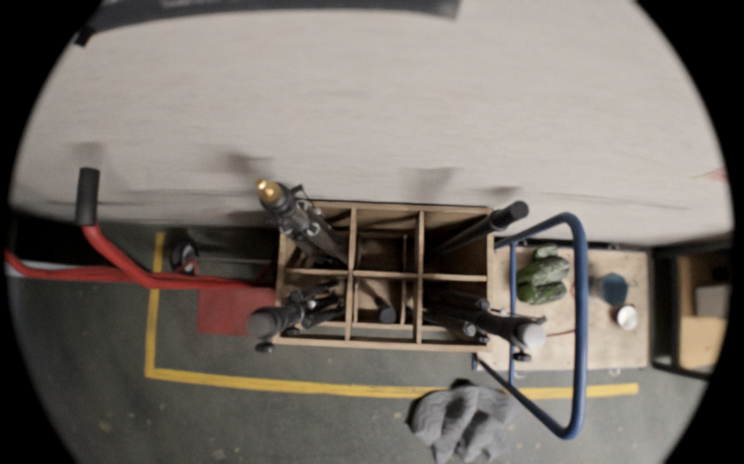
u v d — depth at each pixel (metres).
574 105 0.418
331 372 1.502
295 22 0.305
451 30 0.308
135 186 0.899
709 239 1.262
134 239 1.586
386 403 1.484
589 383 1.485
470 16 0.287
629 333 1.320
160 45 0.329
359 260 1.450
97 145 0.600
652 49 0.283
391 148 0.603
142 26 0.295
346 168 0.717
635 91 0.365
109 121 0.502
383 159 0.657
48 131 0.514
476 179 0.750
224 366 1.507
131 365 1.506
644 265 1.357
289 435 1.466
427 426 1.384
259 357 1.512
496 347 1.319
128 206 1.169
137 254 1.576
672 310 1.393
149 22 0.290
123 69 0.366
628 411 1.463
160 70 0.376
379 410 1.480
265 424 1.473
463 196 0.892
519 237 0.930
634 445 1.438
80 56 0.324
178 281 0.724
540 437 1.456
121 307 1.542
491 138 0.541
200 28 0.308
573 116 0.447
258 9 0.286
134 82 0.397
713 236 1.188
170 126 0.531
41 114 0.445
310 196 0.959
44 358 1.505
